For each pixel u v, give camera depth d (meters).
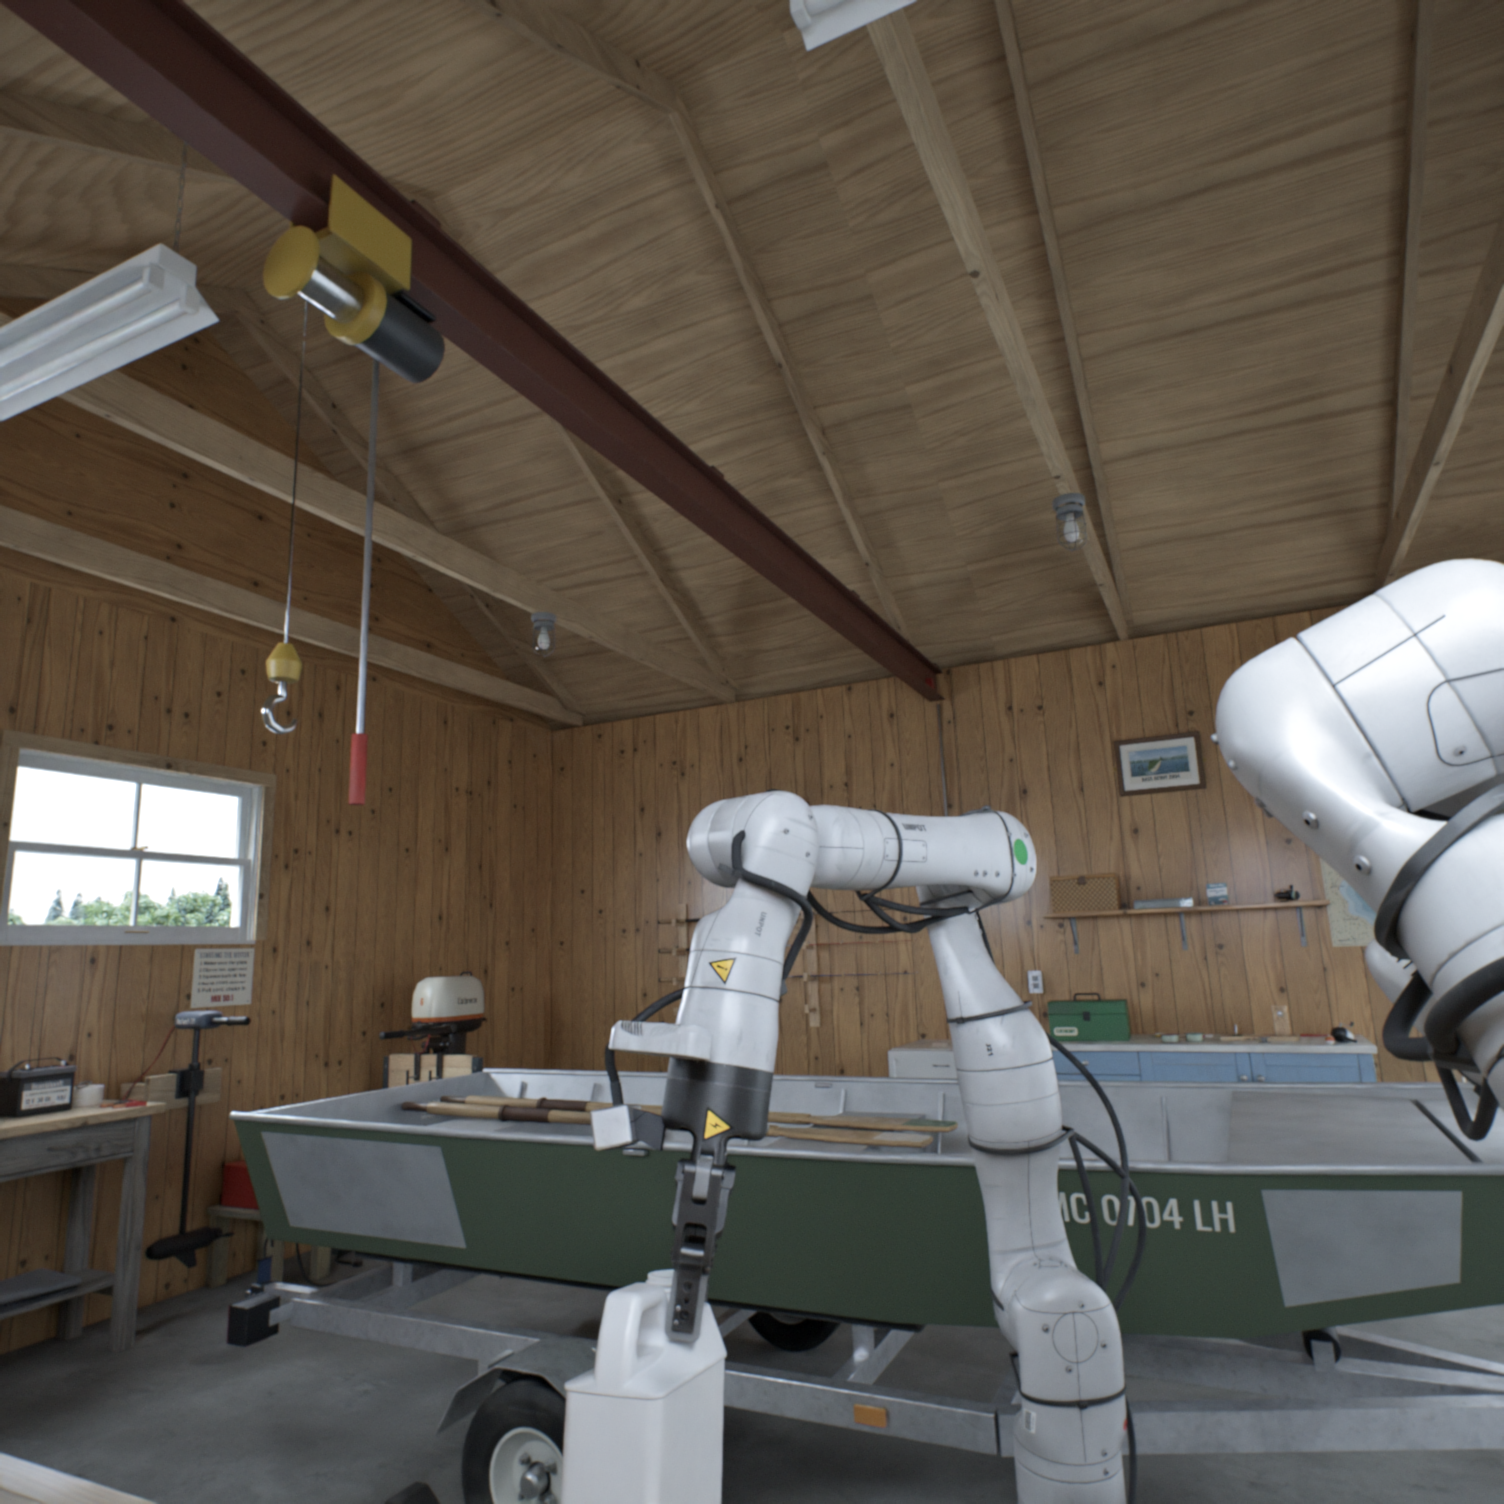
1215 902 4.859
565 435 4.920
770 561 3.625
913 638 5.738
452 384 4.924
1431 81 3.281
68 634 4.151
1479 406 4.098
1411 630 0.305
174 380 4.732
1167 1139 2.854
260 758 4.912
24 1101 3.599
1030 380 2.909
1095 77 3.440
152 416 2.976
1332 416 4.244
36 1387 3.325
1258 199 3.645
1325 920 4.741
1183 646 5.226
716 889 6.218
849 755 5.966
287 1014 4.878
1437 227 3.613
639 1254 2.465
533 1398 2.217
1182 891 5.037
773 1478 2.579
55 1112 3.680
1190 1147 2.827
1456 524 4.541
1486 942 0.261
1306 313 3.931
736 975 0.694
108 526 4.359
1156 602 5.210
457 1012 5.084
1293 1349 2.420
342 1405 3.103
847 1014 5.711
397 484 5.489
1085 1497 0.831
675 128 3.714
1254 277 3.860
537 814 6.832
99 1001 4.089
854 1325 2.356
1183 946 4.989
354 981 5.267
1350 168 3.517
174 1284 4.228
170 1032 4.342
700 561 5.562
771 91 3.653
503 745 6.593
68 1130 3.553
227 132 1.692
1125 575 5.107
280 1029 4.833
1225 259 3.827
